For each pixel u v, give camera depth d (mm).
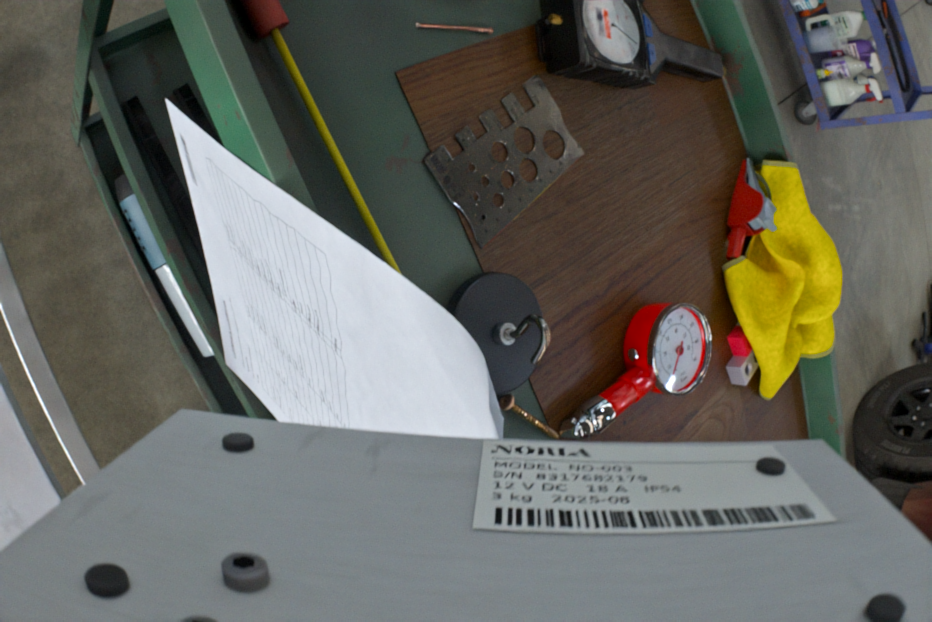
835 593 67
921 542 74
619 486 104
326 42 307
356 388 290
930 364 2387
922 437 2081
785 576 73
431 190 342
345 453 115
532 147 378
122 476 96
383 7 324
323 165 309
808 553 78
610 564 81
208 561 76
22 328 733
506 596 74
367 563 80
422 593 74
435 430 238
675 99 455
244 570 70
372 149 323
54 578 64
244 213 304
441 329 205
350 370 287
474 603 72
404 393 249
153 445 110
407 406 251
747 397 516
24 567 64
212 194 338
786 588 70
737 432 510
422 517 93
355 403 299
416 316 215
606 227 412
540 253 382
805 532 84
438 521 92
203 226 388
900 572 67
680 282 456
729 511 93
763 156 506
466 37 353
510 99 367
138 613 61
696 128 469
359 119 319
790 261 486
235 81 245
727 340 494
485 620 68
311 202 265
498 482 106
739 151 505
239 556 73
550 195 386
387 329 238
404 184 334
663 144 445
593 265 406
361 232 321
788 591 69
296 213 251
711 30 480
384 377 259
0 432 342
